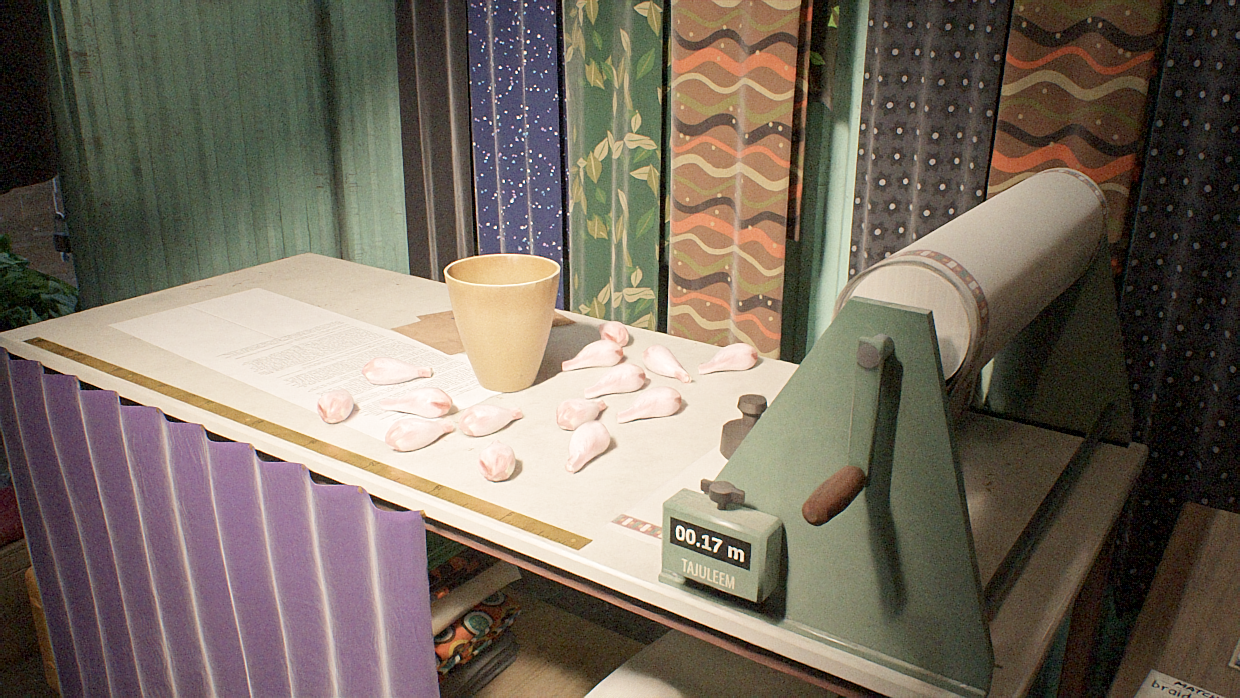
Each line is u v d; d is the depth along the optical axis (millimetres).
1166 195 1346
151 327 1625
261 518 1301
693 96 1675
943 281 796
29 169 2026
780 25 1567
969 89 1448
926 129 1476
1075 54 1363
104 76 2042
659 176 1777
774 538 872
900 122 1510
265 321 1658
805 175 1866
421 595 1155
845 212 1836
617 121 1780
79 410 1483
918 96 1490
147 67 2110
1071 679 1361
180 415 1351
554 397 1386
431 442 1253
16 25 1941
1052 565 1011
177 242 2244
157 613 1541
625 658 1777
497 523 1075
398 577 1143
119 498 1478
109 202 2092
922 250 832
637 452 1233
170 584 1464
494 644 1725
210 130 2243
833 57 1669
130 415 1371
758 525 868
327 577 1218
